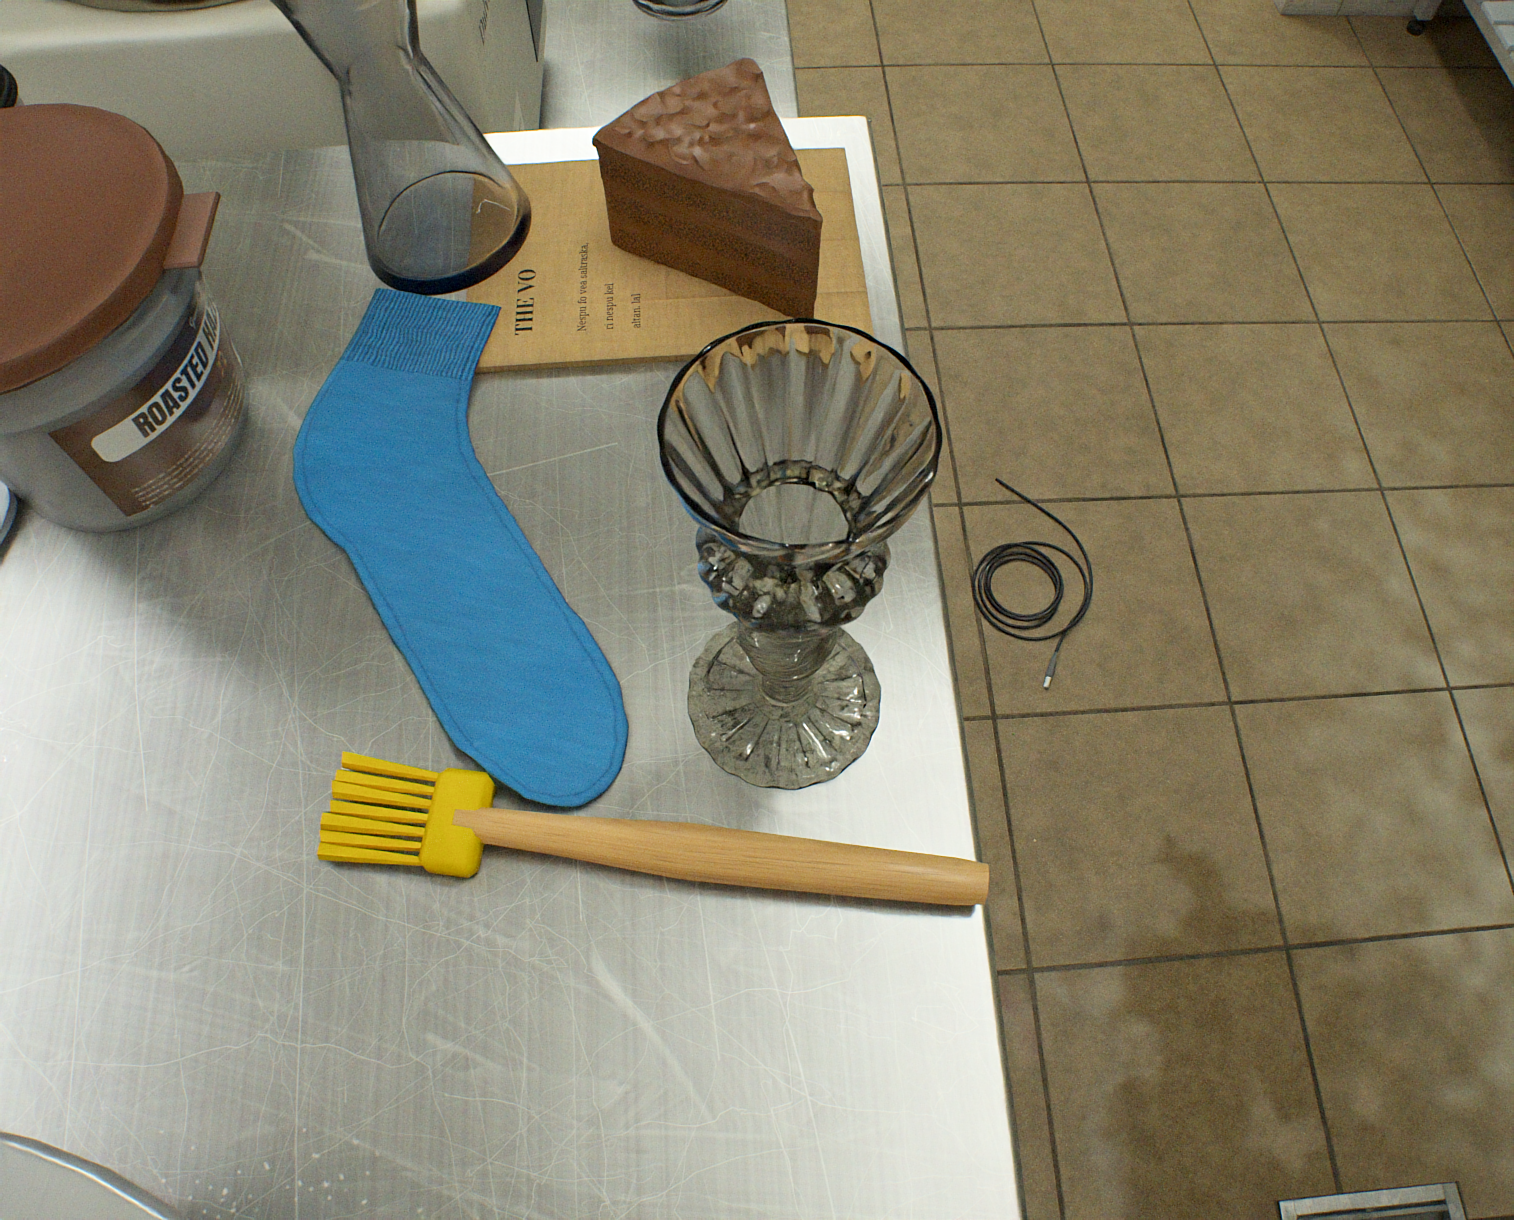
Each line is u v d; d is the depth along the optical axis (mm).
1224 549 1490
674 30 1029
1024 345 1645
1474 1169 1142
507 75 778
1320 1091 1182
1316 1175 1143
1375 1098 1177
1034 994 1237
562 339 495
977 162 1820
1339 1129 1163
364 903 388
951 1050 366
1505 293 1702
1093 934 1265
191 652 432
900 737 415
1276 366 1630
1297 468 1549
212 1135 353
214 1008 371
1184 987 1236
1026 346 1644
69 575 448
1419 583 1465
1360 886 1283
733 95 471
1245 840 1311
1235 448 1563
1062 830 1320
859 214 534
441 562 447
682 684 425
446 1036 368
